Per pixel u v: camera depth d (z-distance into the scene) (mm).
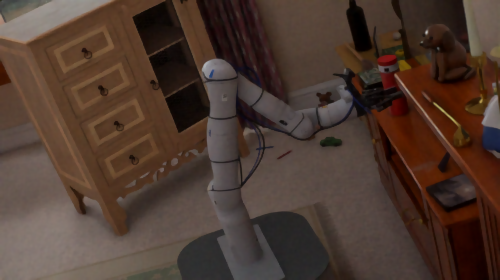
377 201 3229
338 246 3031
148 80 3401
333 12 3858
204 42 3538
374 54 3526
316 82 4037
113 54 3264
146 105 3426
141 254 3323
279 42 3906
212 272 2599
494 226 1729
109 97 3300
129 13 3262
